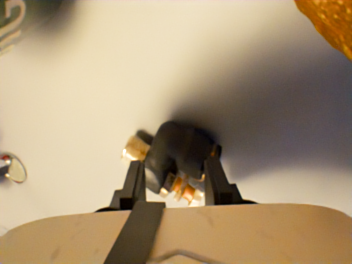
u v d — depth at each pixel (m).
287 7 0.144
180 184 0.196
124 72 0.189
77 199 0.258
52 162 0.248
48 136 0.236
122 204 0.124
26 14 0.149
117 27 0.178
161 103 0.190
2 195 0.293
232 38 0.159
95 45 0.188
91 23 0.182
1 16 0.133
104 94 0.202
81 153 0.233
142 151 0.191
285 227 0.077
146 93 0.191
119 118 0.206
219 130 0.185
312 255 0.067
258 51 0.158
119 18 0.175
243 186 0.197
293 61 0.154
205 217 0.082
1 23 0.135
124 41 0.180
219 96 0.175
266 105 0.169
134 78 0.189
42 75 0.212
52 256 0.071
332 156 0.169
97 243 0.074
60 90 0.212
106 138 0.218
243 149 0.185
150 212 0.082
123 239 0.070
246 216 0.081
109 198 0.244
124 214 0.085
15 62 0.215
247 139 0.181
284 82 0.160
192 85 0.178
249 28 0.154
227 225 0.078
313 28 0.145
